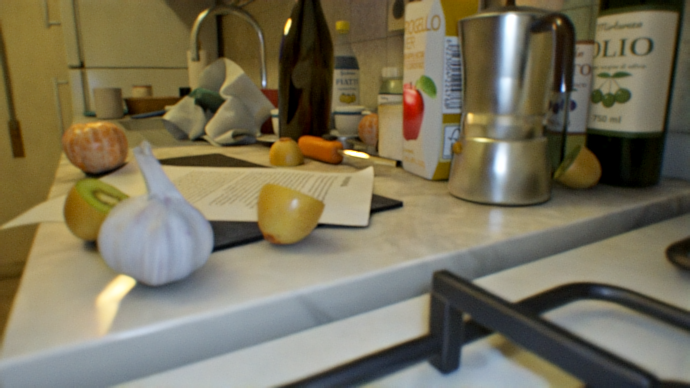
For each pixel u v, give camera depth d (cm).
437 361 17.8
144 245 21.0
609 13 42.9
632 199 40.1
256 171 51.7
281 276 24.4
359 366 15.8
